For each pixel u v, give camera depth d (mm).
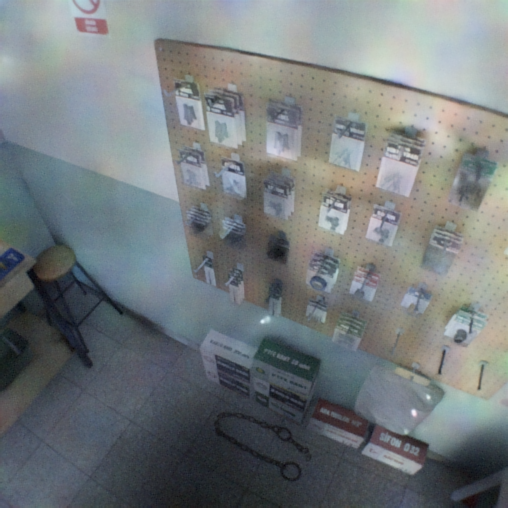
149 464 1793
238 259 1413
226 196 1224
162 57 981
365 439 1873
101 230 1834
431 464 1773
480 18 619
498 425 1367
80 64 1169
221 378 2007
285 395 1760
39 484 1700
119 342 2254
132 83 1124
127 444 1857
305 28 788
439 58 701
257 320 1682
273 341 1687
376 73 783
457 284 1011
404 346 1289
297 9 768
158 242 1650
